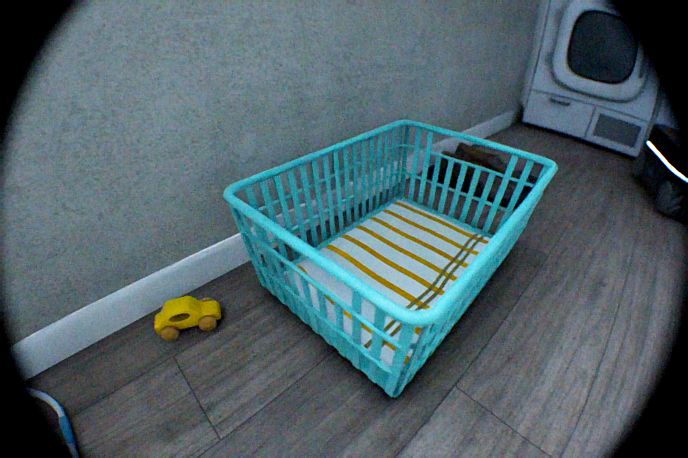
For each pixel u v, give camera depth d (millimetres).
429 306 590
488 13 1053
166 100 494
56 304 492
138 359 538
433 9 844
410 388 502
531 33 1395
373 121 879
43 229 435
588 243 806
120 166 487
